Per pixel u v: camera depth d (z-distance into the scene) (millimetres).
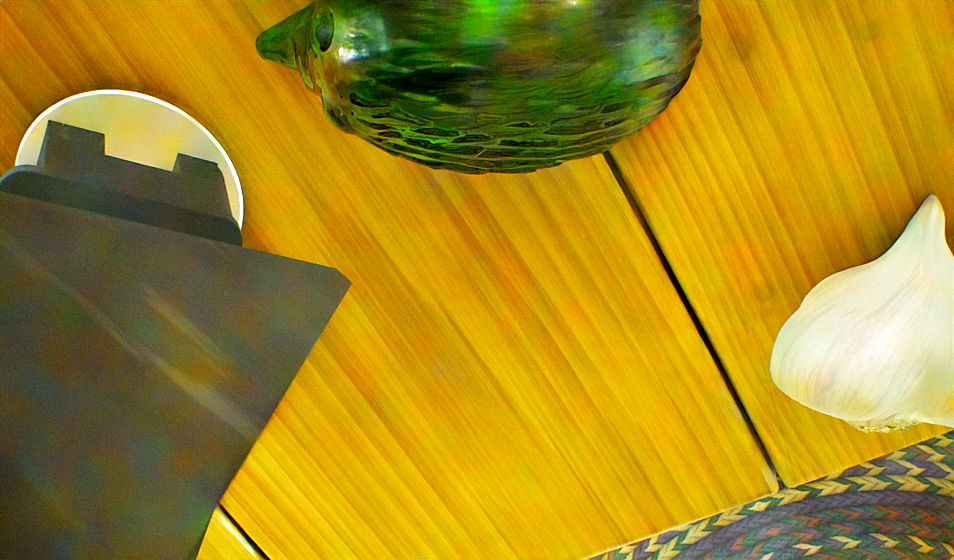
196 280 55
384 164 350
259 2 323
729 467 413
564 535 437
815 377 329
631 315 377
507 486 424
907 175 341
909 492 1397
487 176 351
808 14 315
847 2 312
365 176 353
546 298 375
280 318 61
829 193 347
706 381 391
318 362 396
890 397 322
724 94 330
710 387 392
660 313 376
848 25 316
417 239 365
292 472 426
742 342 380
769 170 344
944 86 324
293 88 337
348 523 440
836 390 324
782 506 1421
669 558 1485
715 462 412
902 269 333
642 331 380
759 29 318
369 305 381
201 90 339
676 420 401
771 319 375
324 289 75
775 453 408
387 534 442
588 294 373
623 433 406
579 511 429
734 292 369
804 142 337
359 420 410
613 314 377
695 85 329
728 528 1449
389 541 444
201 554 455
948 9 310
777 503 1419
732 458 410
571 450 412
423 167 350
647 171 346
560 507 428
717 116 335
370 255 370
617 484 420
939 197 345
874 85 325
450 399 402
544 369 392
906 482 1388
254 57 332
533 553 443
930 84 324
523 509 430
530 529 436
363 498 432
